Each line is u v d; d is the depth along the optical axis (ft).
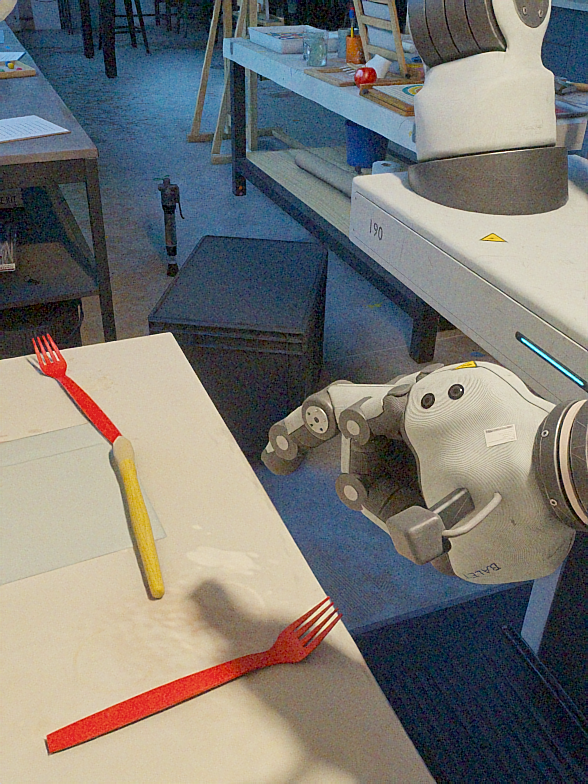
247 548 2.032
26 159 5.907
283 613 1.847
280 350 6.323
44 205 8.506
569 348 1.944
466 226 2.492
